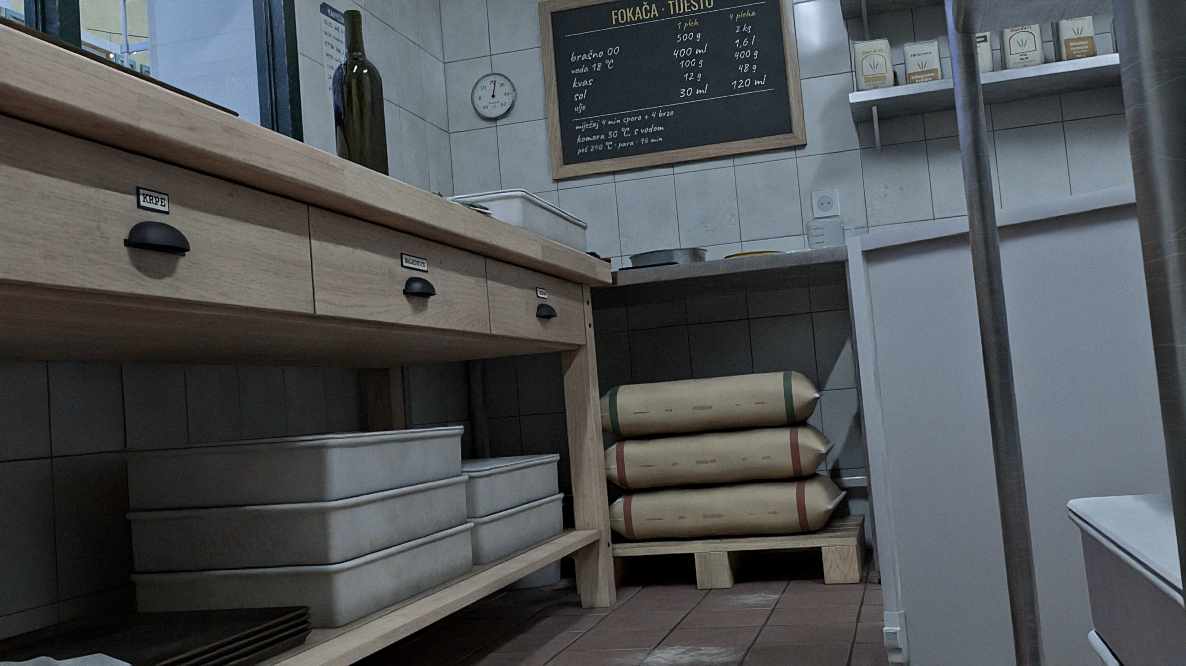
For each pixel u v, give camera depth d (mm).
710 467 3212
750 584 3160
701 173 3847
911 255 1905
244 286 1474
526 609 3056
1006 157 3593
